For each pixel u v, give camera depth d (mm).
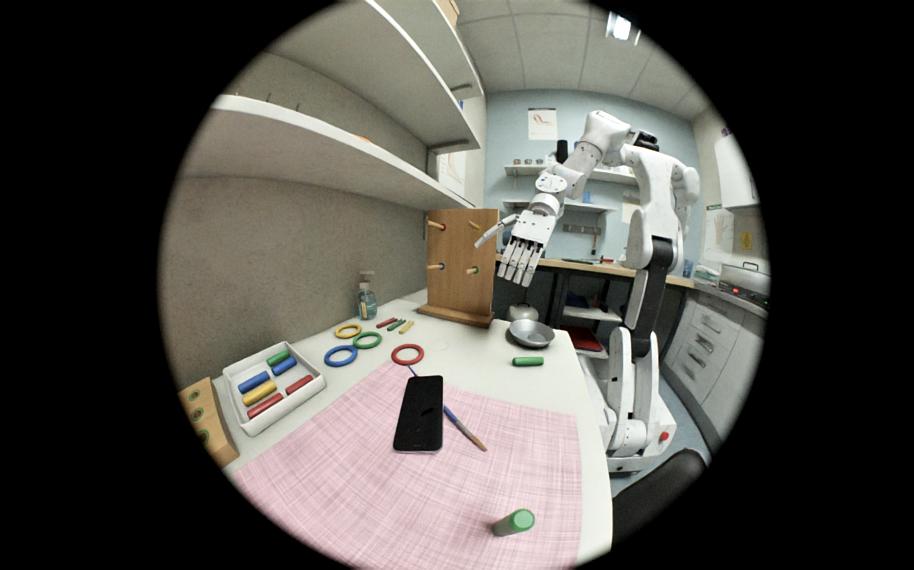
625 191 1214
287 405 161
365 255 538
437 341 427
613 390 533
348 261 479
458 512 94
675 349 854
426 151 735
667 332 1004
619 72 619
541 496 104
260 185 211
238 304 204
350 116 350
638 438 346
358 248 507
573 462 137
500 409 236
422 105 431
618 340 607
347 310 494
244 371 185
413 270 809
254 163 145
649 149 445
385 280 644
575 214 1461
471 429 201
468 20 506
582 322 1637
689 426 398
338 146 186
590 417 202
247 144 97
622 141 303
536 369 331
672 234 438
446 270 568
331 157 213
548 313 1692
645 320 529
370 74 263
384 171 303
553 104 1234
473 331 488
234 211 173
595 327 1532
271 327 278
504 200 1465
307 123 123
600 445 151
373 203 529
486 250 505
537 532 63
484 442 182
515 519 55
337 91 275
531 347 406
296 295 338
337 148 190
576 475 119
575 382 284
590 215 1408
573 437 173
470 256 527
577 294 1607
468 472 141
